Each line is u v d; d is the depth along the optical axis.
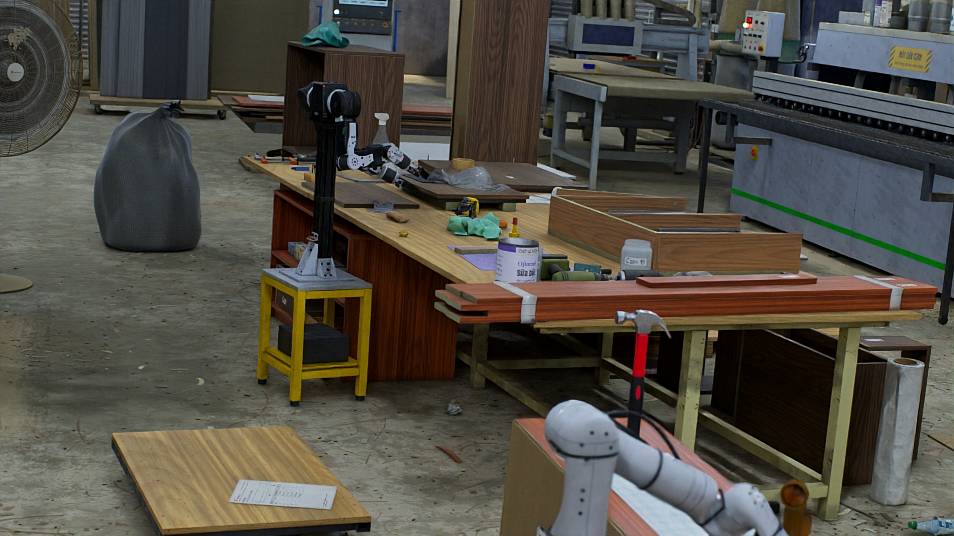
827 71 11.059
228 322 7.375
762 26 11.646
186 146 9.066
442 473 5.366
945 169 9.143
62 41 7.603
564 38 14.498
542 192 7.281
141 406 5.896
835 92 10.505
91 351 6.652
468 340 7.366
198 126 15.931
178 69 16.921
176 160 8.965
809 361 5.631
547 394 6.500
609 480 2.307
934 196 8.720
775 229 11.663
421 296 6.509
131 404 5.912
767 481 5.533
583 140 17.328
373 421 5.927
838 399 5.084
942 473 5.774
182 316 7.429
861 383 5.476
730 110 11.260
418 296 6.504
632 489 3.375
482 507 5.049
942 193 8.730
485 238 5.877
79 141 13.975
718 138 16.136
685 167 14.705
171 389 6.159
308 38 8.599
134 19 16.701
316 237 6.130
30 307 7.382
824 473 5.157
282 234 7.506
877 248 9.895
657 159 14.617
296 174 7.296
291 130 9.102
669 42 14.766
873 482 5.397
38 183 11.302
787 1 15.083
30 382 6.107
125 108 17.269
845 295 4.959
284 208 7.484
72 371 6.313
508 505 3.851
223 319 7.430
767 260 5.504
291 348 6.173
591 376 6.853
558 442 2.298
